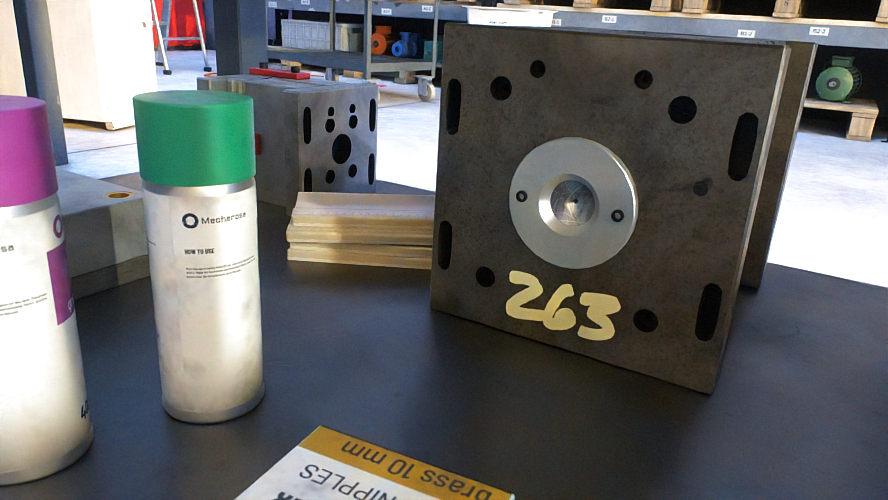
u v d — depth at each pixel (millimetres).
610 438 432
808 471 411
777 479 402
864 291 706
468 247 565
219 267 392
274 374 484
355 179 908
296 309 588
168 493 362
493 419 445
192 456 393
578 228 505
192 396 416
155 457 390
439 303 597
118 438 405
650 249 483
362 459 328
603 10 3688
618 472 400
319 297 615
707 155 445
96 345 509
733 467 411
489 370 506
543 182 504
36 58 1782
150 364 487
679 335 488
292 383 474
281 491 304
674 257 475
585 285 517
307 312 584
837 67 3292
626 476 397
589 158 481
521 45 494
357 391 469
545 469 399
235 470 383
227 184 382
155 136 363
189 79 4029
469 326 575
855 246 1591
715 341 475
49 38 1799
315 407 447
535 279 539
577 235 501
